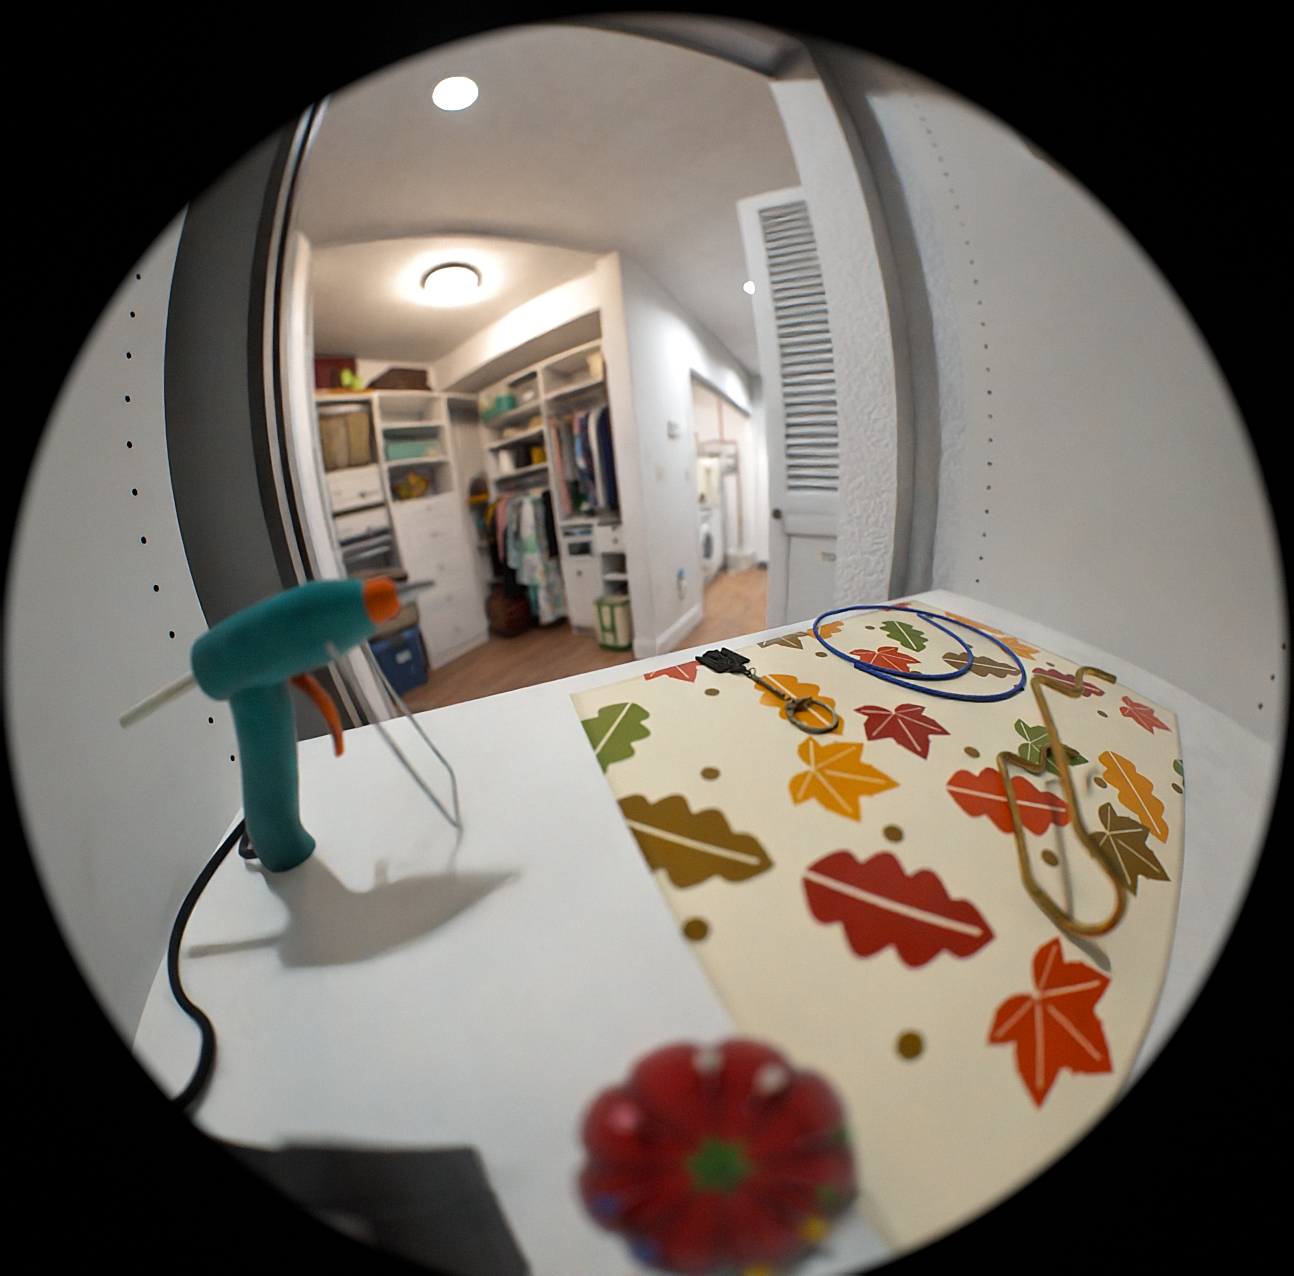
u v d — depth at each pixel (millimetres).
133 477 65
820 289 604
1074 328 120
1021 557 300
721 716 219
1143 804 75
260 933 80
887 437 413
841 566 586
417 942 97
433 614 2510
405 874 125
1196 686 102
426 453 2214
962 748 158
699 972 90
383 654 2033
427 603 2446
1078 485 202
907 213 204
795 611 1079
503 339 1886
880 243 258
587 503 2574
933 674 231
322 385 1415
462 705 258
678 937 103
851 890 107
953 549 410
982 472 316
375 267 864
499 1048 67
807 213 484
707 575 4004
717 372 2724
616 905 116
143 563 85
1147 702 131
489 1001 81
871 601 540
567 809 162
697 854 134
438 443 2361
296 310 629
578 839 145
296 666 101
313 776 182
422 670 2322
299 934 87
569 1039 72
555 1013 79
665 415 2007
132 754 69
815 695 227
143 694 84
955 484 373
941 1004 60
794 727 201
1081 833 59
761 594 3526
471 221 818
